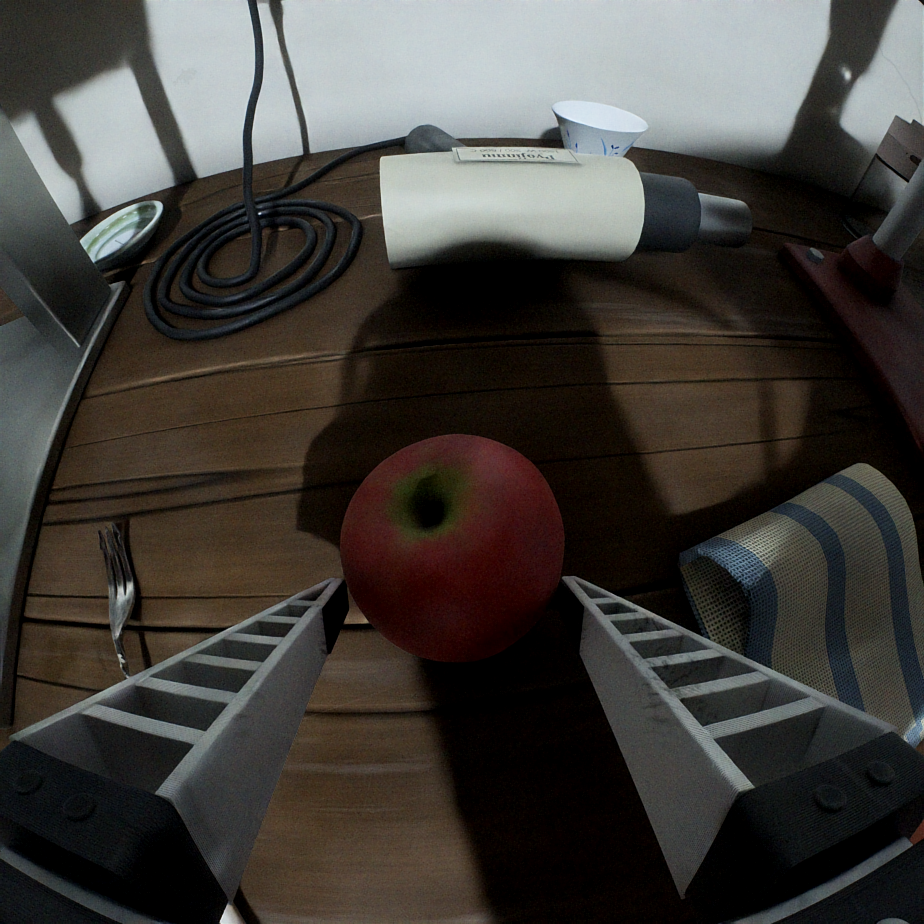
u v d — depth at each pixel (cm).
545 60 29.2
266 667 7.1
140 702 5.9
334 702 14.0
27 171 13.8
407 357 21.4
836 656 13.3
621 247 22.3
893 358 21.1
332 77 29.0
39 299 17.1
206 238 28.0
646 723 6.4
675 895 10.1
